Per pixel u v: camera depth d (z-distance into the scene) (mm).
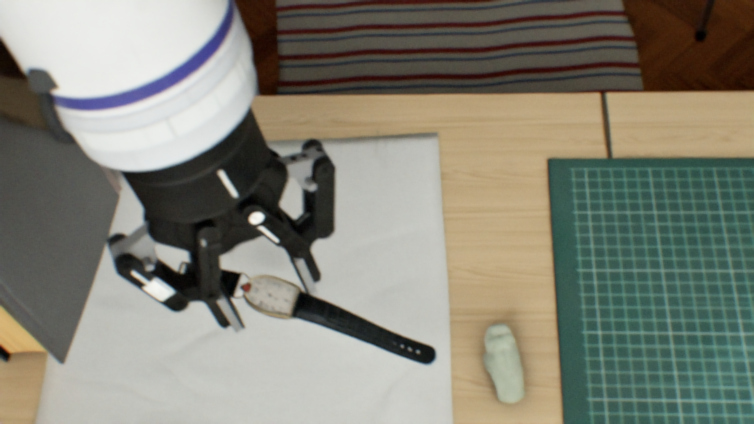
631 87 1866
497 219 720
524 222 717
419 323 680
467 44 1957
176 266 718
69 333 684
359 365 667
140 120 404
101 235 721
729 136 744
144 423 656
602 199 720
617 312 672
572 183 729
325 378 664
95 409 664
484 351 667
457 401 649
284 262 713
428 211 727
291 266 711
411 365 664
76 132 419
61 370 680
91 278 710
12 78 574
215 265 526
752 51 1906
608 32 1941
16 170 587
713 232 699
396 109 780
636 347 658
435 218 724
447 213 726
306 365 670
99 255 721
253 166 475
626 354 655
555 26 1965
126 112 400
